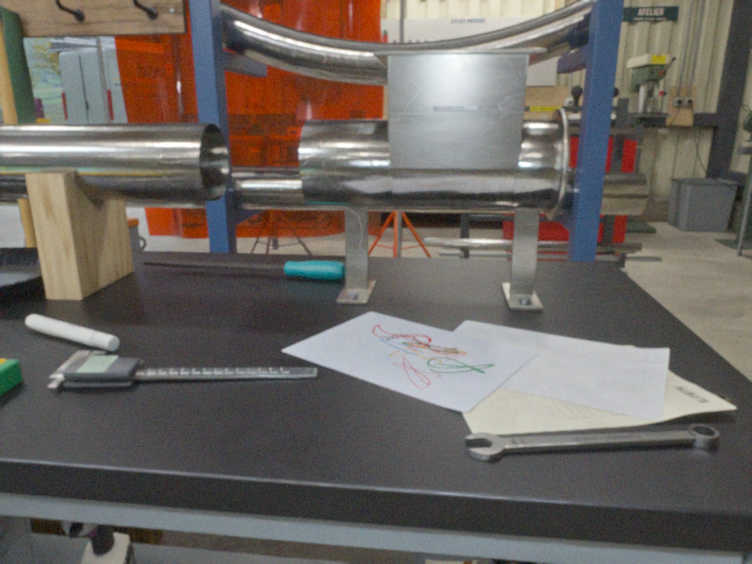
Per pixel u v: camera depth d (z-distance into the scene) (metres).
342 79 1.373
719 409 0.434
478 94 0.610
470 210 1.362
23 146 0.708
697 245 4.634
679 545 0.344
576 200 1.267
